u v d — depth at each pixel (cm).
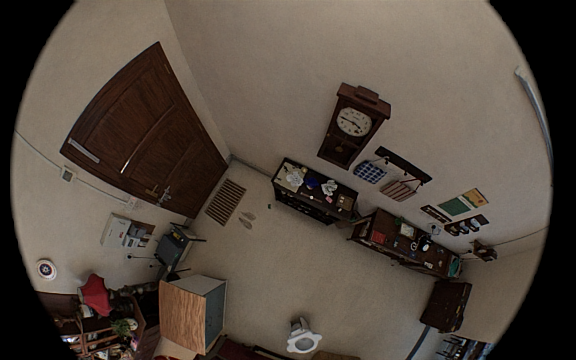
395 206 141.6
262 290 188.4
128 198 106.0
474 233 82.7
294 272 199.2
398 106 63.4
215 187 249.8
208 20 61.4
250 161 243.5
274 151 177.3
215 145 210.3
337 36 50.3
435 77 38.4
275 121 129.8
